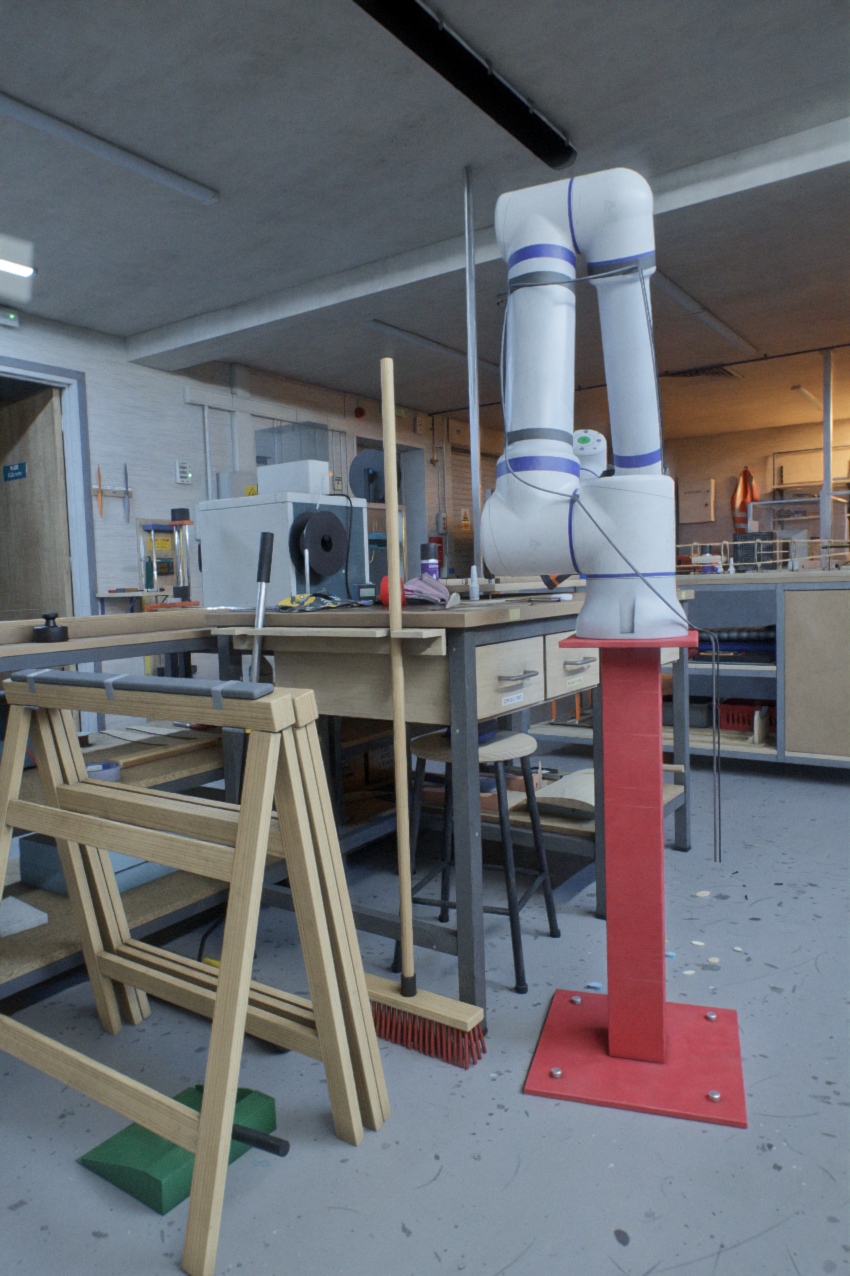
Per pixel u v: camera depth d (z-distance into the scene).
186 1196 1.257
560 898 2.367
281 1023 1.395
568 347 1.586
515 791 2.677
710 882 2.451
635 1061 1.547
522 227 1.599
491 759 1.864
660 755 1.511
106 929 1.705
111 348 4.914
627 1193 1.238
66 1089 1.541
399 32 2.141
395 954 1.956
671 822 3.043
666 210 3.145
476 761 1.638
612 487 1.465
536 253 1.580
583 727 4.198
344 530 2.647
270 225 3.488
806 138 2.862
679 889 2.405
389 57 2.389
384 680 1.767
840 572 3.377
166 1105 1.188
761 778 3.632
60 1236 1.191
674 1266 1.105
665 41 2.358
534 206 1.587
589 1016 1.709
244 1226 1.199
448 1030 1.587
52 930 1.864
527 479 1.538
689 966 1.937
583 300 4.584
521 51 2.382
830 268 4.214
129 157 2.856
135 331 4.874
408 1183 1.273
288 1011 1.438
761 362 6.111
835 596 3.360
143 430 5.101
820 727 3.427
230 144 2.834
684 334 5.314
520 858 2.712
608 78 2.526
